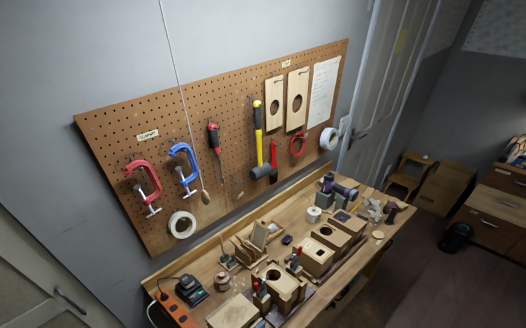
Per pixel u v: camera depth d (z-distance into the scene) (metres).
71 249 0.816
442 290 2.110
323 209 1.457
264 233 1.176
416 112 2.432
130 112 0.701
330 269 1.147
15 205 0.654
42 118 0.601
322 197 1.411
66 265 0.832
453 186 2.462
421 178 2.730
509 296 2.057
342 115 1.528
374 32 1.317
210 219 1.164
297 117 1.184
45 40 0.539
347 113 1.556
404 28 1.497
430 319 1.943
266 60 0.948
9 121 0.566
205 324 1.020
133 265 1.027
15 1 0.486
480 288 2.114
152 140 0.785
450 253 2.353
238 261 1.233
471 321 1.925
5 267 0.735
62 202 0.726
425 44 1.769
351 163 2.017
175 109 0.784
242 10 0.790
